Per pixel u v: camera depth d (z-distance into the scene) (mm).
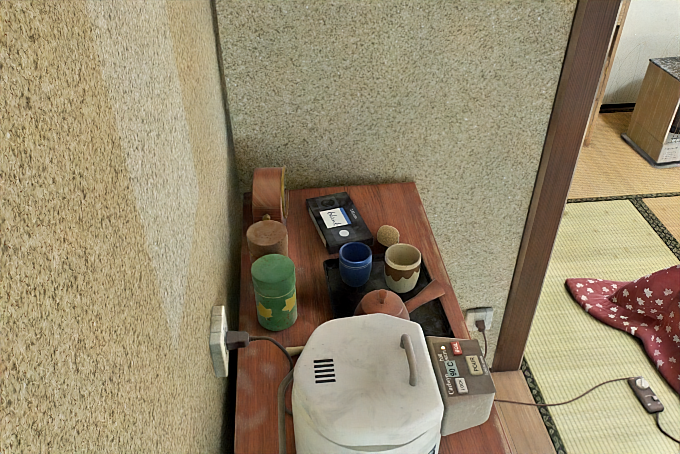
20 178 312
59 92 375
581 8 1315
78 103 408
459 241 1717
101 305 428
